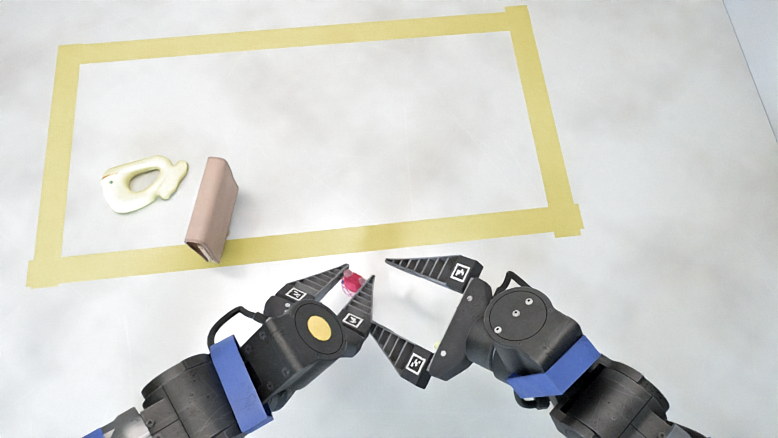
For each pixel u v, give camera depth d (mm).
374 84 862
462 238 778
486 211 792
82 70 867
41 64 870
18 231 776
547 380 408
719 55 887
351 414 698
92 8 907
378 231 781
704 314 745
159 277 756
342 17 905
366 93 857
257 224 783
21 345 723
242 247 771
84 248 769
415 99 854
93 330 731
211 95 853
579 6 917
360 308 608
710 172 816
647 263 768
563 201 798
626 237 781
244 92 855
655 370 720
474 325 523
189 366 401
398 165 816
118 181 777
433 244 775
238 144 825
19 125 833
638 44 892
